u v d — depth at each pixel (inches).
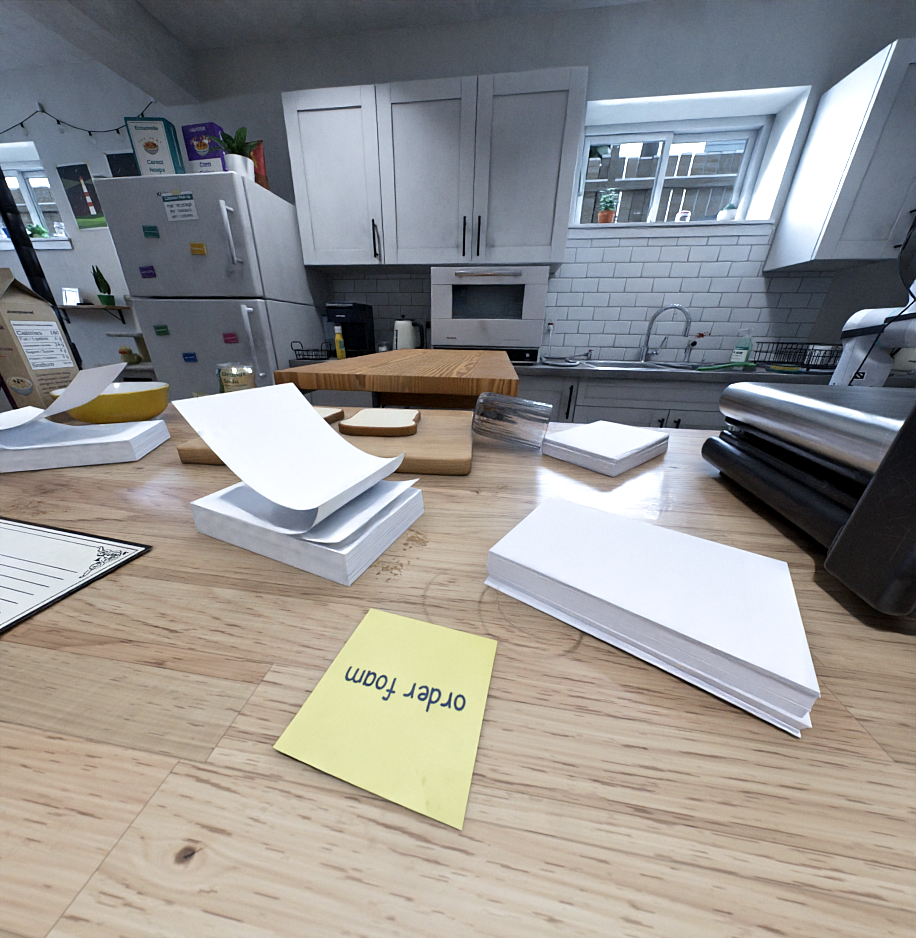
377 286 83.73
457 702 5.77
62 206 87.76
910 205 55.12
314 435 11.34
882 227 56.87
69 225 89.39
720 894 3.88
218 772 4.87
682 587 7.23
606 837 4.31
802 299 72.15
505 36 63.59
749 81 61.18
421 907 3.76
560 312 79.95
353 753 5.06
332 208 67.83
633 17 60.26
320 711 5.57
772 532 11.07
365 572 8.94
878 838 4.33
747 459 13.03
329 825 4.37
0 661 6.43
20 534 10.16
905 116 51.66
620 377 61.41
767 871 4.05
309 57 68.96
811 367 59.50
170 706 5.71
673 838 4.31
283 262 67.02
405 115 60.49
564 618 7.52
